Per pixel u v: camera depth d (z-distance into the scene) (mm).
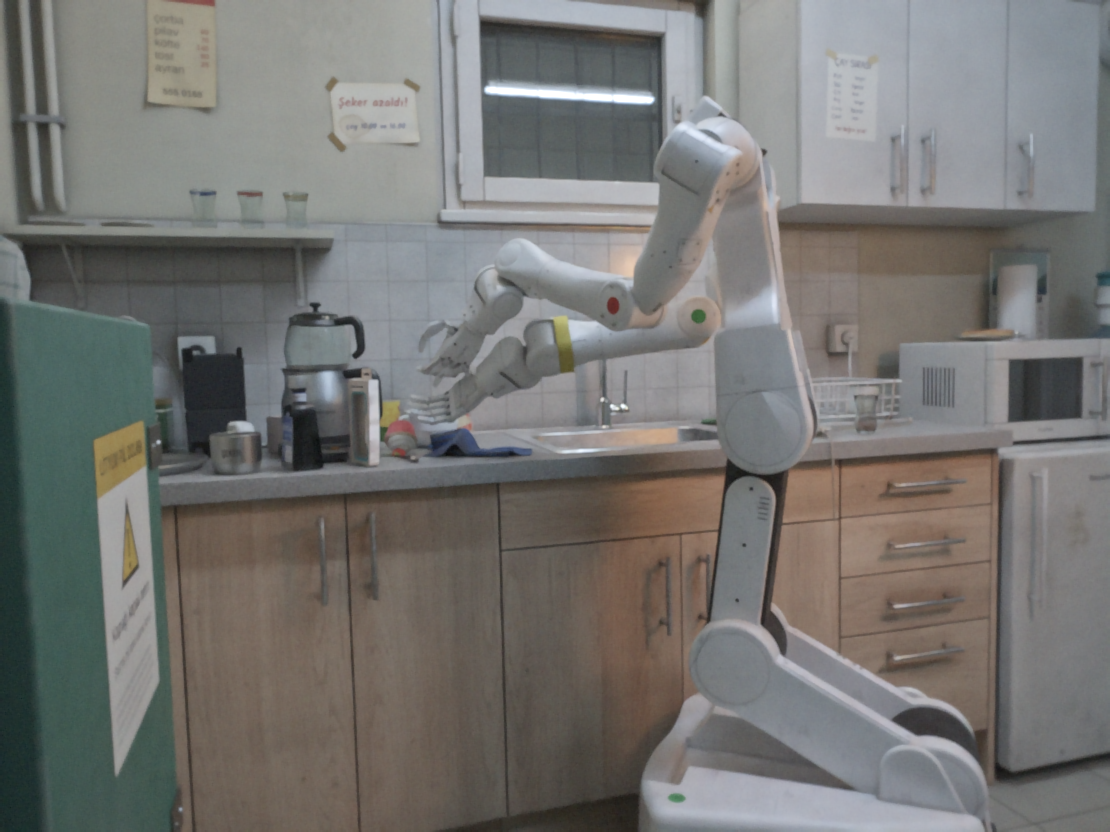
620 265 2298
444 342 1677
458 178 2201
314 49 2047
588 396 2296
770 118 2222
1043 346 2158
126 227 1775
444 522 1655
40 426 498
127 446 735
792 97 2121
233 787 1572
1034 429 2167
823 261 2479
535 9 2234
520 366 1641
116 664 657
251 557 1555
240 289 2024
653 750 1819
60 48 1893
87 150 1922
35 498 483
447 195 2221
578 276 1474
